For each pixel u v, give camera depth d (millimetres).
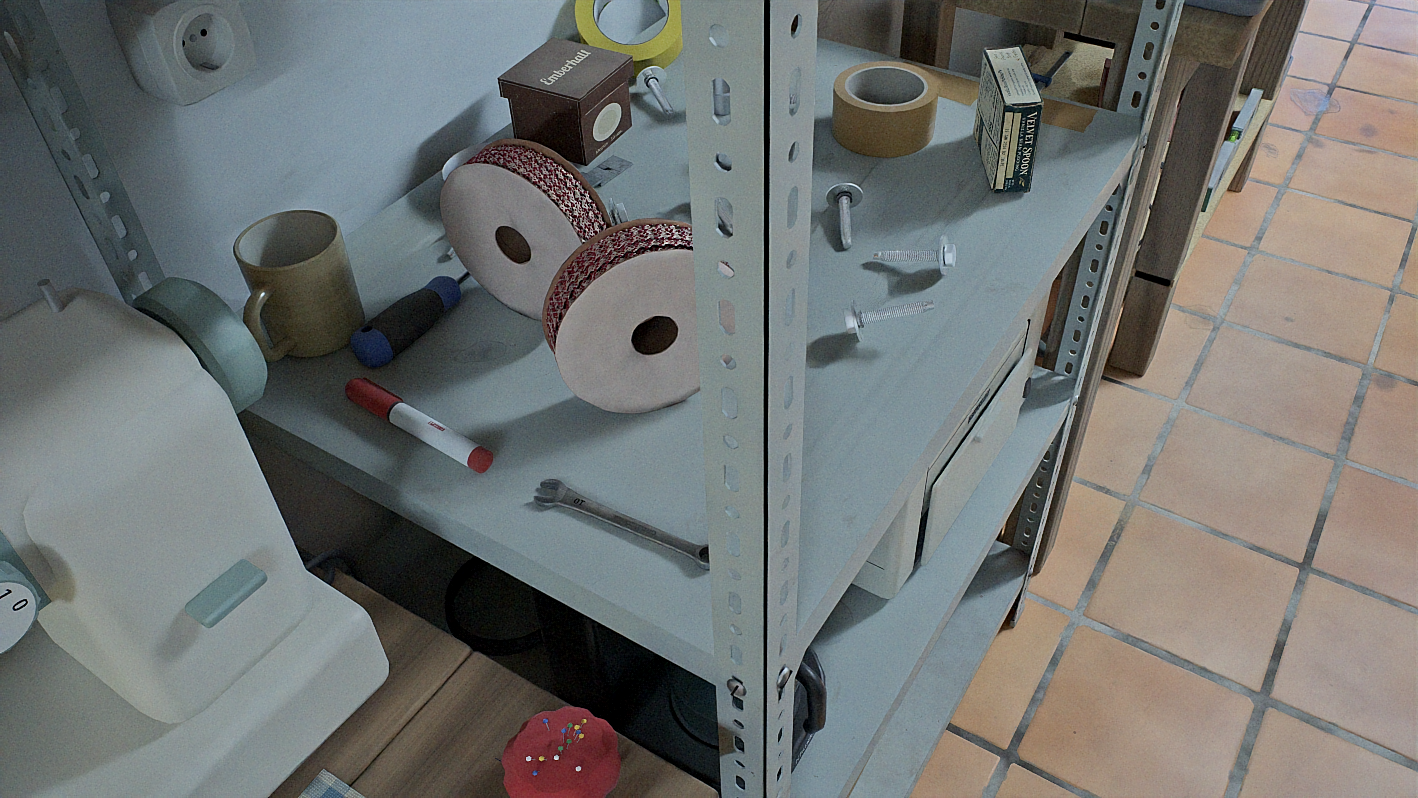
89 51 762
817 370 844
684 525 738
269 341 888
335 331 862
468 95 1094
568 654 936
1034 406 1301
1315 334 2065
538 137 1070
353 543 1186
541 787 612
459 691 698
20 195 757
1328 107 2651
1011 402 1188
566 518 745
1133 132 1078
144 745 590
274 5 873
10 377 497
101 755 587
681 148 1081
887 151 1053
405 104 1027
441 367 860
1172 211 1773
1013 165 981
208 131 862
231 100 870
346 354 874
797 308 484
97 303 538
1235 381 1981
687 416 812
